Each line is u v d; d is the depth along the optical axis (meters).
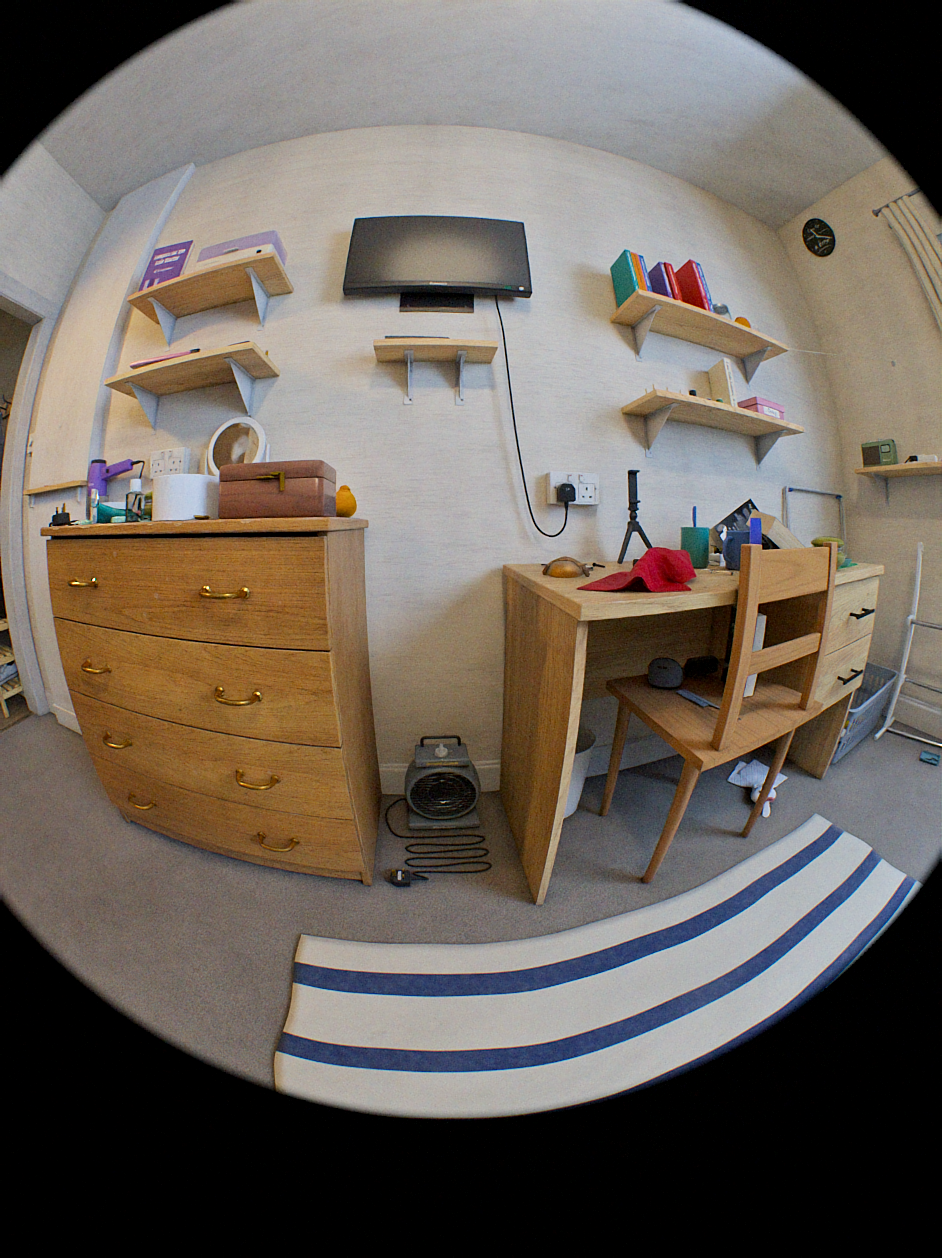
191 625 0.589
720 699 0.721
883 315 0.668
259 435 0.969
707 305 0.931
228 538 0.591
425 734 1.092
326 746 0.622
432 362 1.054
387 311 1.036
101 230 0.858
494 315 1.062
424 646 1.081
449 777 0.978
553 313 1.077
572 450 1.096
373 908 0.579
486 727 1.106
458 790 0.930
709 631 1.112
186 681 0.591
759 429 1.046
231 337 0.995
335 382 1.033
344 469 1.046
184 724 0.597
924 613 0.657
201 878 0.524
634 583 0.682
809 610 0.681
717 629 1.077
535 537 1.095
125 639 0.575
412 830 0.898
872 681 0.869
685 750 0.565
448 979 0.369
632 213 1.088
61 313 0.876
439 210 1.030
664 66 0.363
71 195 0.475
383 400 1.047
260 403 1.016
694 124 0.666
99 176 0.532
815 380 1.194
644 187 1.089
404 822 0.934
